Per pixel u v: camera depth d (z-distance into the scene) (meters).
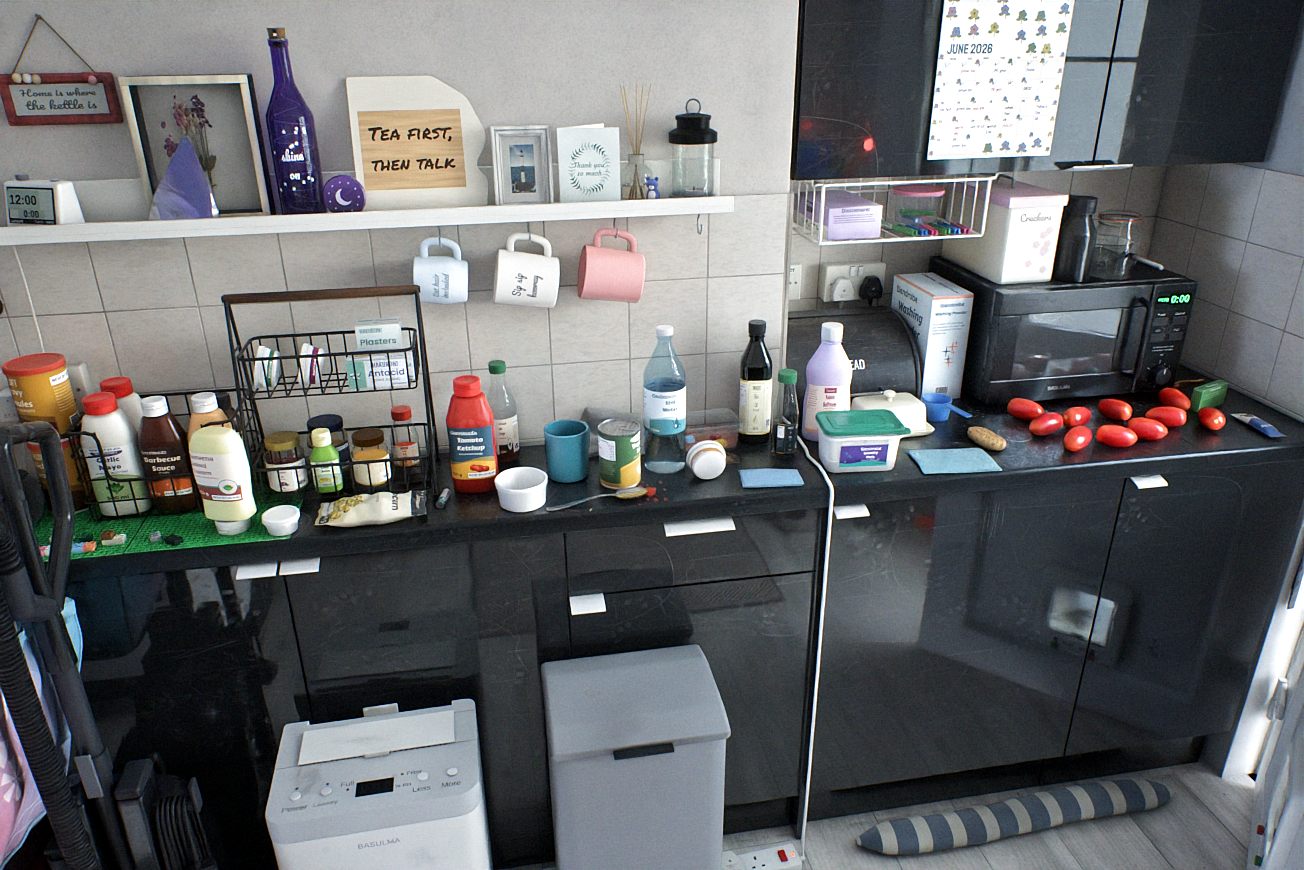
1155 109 1.855
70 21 1.447
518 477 1.664
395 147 1.571
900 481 1.701
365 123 1.557
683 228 1.744
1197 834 2.084
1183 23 1.794
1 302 1.579
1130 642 1.993
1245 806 2.156
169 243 1.595
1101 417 1.958
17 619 1.213
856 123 1.760
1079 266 1.935
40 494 1.575
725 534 1.699
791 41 1.650
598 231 1.657
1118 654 2.001
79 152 1.522
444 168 1.589
